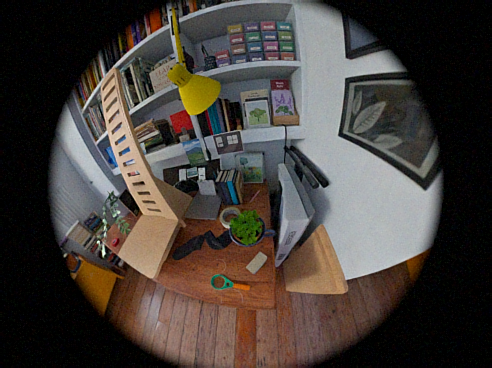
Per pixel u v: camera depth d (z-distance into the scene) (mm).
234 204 622
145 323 346
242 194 617
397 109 67
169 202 446
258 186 727
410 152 65
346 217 257
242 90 522
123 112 232
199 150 551
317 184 331
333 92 219
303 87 342
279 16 169
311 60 239
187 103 281
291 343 294
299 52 247
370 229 162
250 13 161
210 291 279
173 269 342
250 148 775
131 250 331
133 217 616
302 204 331
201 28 213
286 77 450
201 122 470
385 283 347
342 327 265
